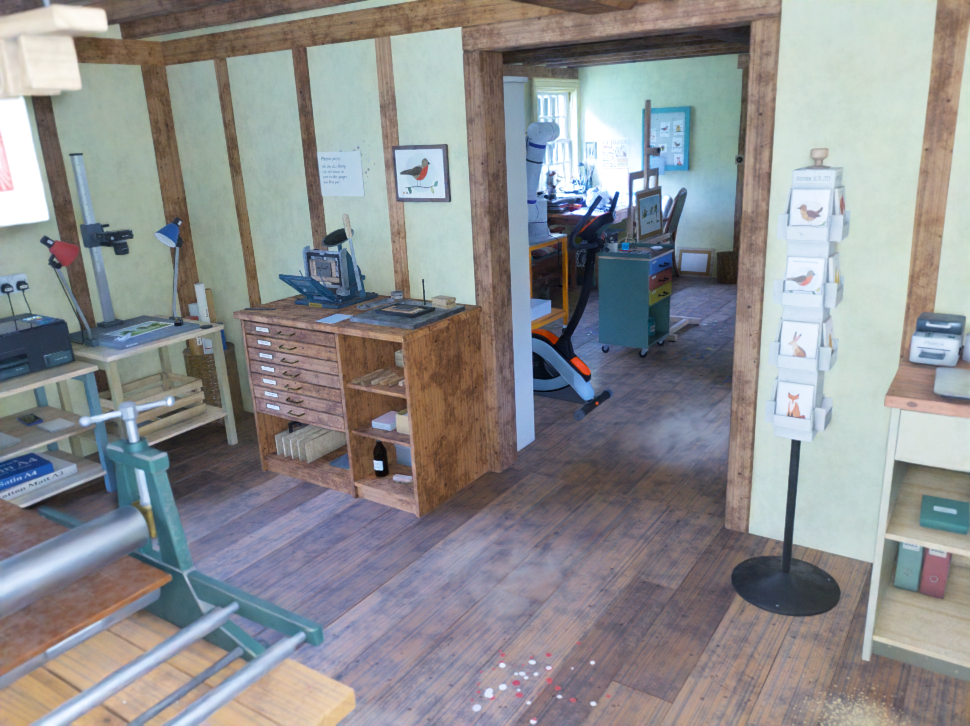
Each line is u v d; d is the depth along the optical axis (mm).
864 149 2594
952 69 2393
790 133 2706
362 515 3521
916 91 2467
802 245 2429
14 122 1126
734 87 7610
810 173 2357
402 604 2850
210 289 4632
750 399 3041
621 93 8254
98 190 4202
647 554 3099
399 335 3198
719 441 4131
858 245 2686
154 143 4429
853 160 2621
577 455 4042
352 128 3793
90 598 1456
